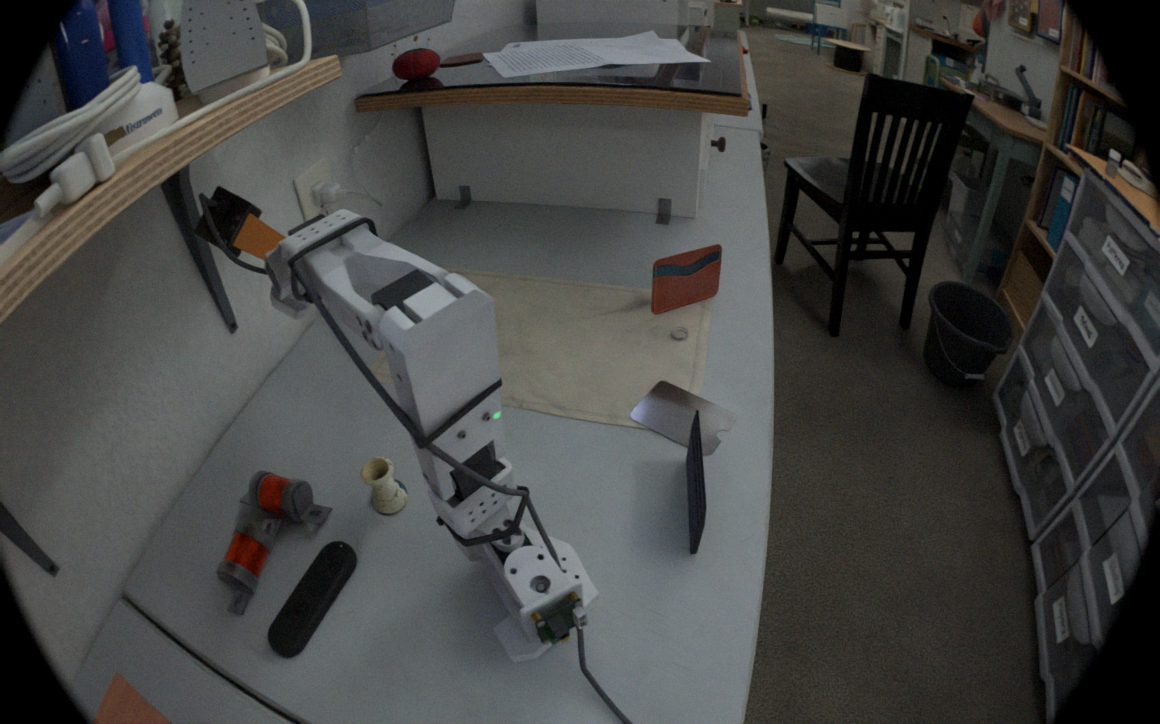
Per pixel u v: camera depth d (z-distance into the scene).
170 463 0.458
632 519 0.446
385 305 0.256
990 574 0.988
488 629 0.376
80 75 0.168
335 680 0.336
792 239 2.194
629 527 0.440
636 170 0.803
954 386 1.465
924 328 1.717
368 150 0.740
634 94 0.574
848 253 1.546
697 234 0.792
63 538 0.306
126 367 0.394
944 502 1.179
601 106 0.749
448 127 0.833
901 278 1.960
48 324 0.295
